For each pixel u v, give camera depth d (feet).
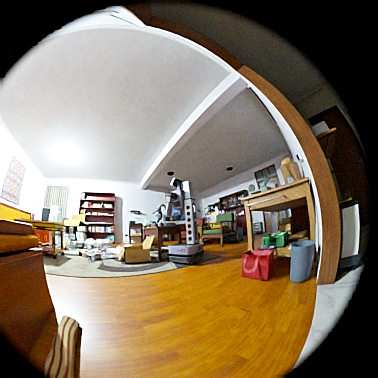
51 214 8.209
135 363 0.502
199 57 2.453
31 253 0.965
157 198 19.605
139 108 5.968
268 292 1.485
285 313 0.680
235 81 3.011
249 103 4.699
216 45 1.079
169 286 2.898
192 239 5.234
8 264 0.406
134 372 0.354
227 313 1.364
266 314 0.923
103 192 15.082
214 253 6.557
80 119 5.619
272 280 1.859
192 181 18.861
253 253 2.949
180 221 20.598
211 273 3.524
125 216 16.881
